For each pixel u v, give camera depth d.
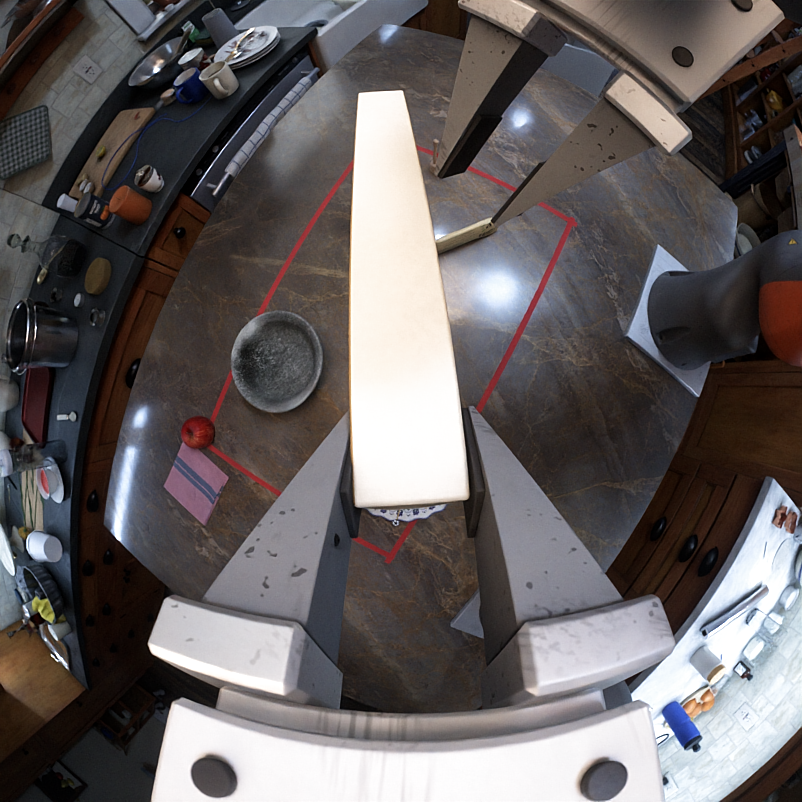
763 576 0.516
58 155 0.501
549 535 0.057
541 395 0.659
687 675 0.547
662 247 0.616
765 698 0.308
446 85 0.639
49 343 0.541
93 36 0.272
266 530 0.060
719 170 1.260
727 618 0.501
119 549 1.022
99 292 0.626
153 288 0.763
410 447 0.081
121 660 1.153
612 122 0.061
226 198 0.695
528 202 0.099
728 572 0.533
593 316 0.642
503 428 0.668
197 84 0.531
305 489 0.070
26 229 0.539
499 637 0.051
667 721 0.499
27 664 0.586
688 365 0.580
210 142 0.613
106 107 0.541
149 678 1.785
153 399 0.731
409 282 0.097
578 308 0.645
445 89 0.640
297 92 0.701
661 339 0.601
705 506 0.773
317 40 0.612
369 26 0.694
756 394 0.871
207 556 0.737
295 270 0.688
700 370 0.605
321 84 0.663
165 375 0.725
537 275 0.649
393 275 0.097
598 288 0.638
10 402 0.642
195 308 0.711
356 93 0.658
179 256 0.804
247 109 0.653
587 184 0.626
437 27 1.022
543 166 0.086
